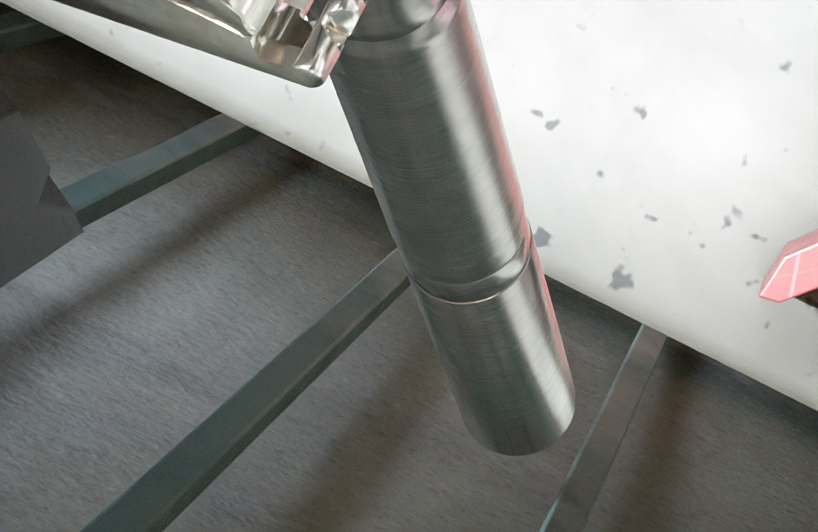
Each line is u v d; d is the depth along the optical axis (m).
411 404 0.849
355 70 0.162
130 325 0.798
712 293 0.333
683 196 0.331
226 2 0.122
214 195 0.984
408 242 0.187
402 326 0.930
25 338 0.746
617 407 0.811
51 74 1.047
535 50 0.331
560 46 0.330
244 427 0.643
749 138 0.328
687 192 0.331
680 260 0.333
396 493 0.762
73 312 0.786
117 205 0.804
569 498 0.704
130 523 0.555
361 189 1.097
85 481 0.667
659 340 0.917
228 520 0.685
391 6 0.156
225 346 0.820
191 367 0.787
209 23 0.124
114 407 0.726
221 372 0.795
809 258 0.318
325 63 0.125
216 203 0.974
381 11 0.156
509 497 0.805
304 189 1.054
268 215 0.991
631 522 0.835
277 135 0.342
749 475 0.948
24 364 0.726
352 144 0.339
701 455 0.945
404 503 0.757
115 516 0.555
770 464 0.975
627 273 0.334
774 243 0.330
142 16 0.127
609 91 0.330
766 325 0.332
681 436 0.957
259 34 0.124
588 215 0.334
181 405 0.752
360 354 0.876
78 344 0.761
